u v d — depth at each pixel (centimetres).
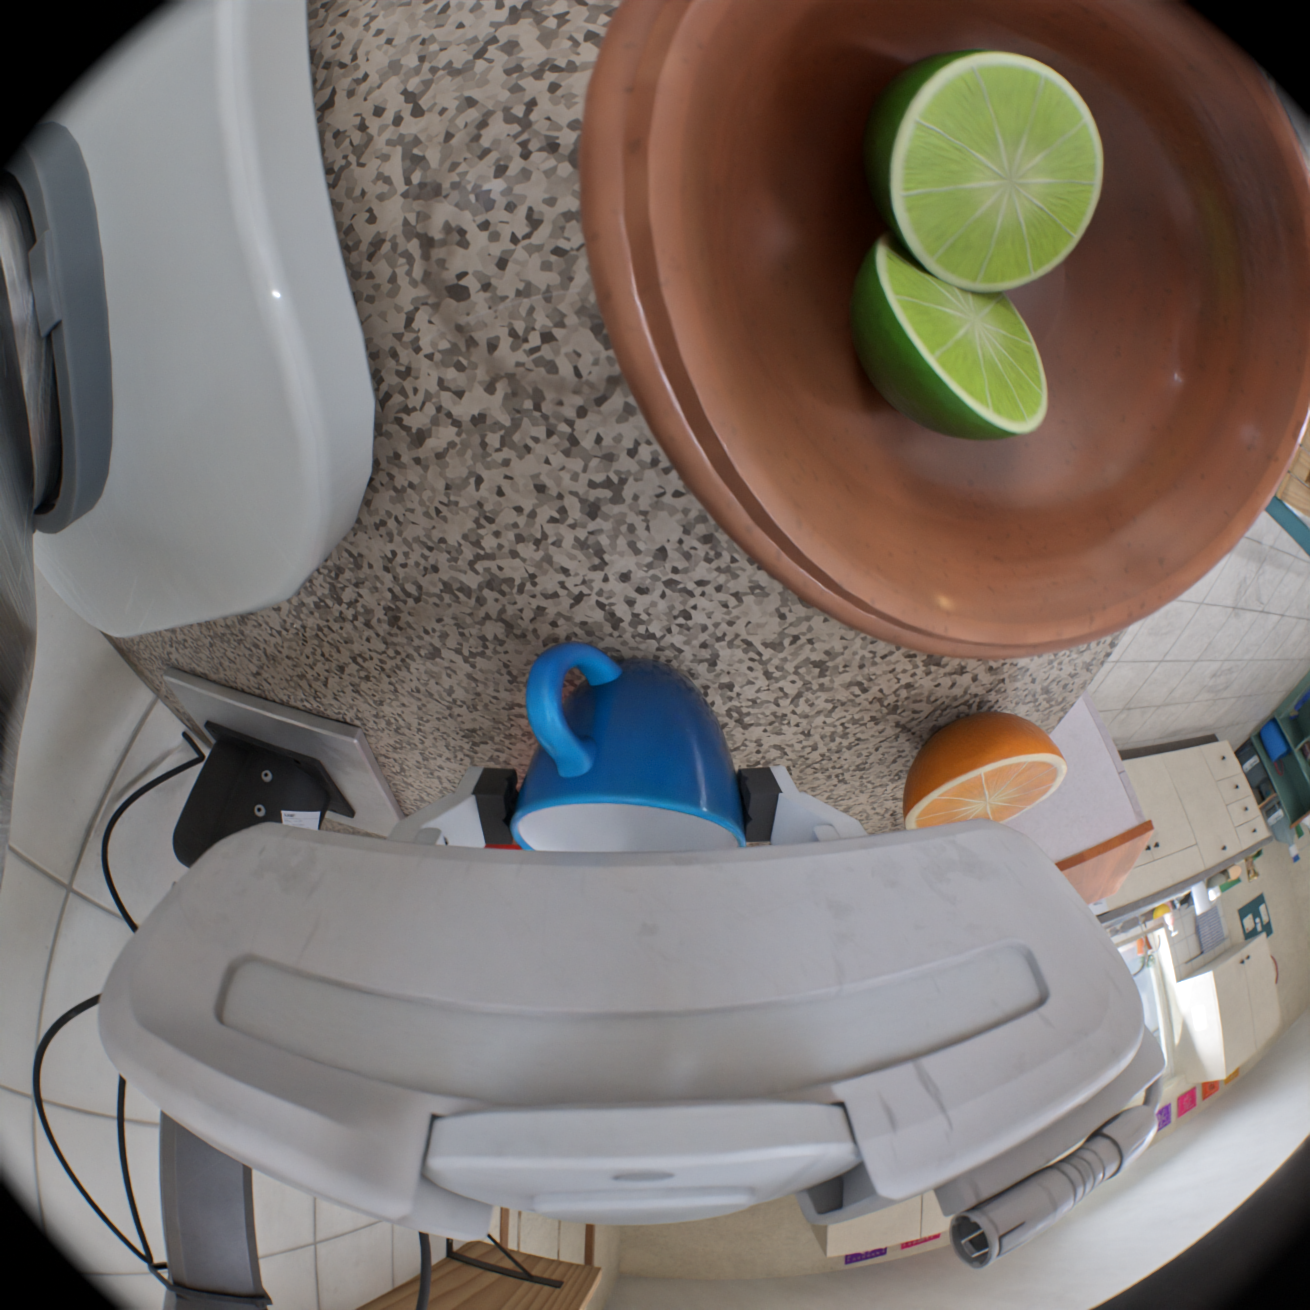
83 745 12.6
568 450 10.1
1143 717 167.4
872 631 7.4
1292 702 142.3
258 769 19.7
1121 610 6.4
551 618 14.2
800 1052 5.2
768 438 5.6
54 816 9.6
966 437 6.0
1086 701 78.5
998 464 7.8
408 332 7.6
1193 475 5.1
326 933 5.9
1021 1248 56.0
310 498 7.2
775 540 6.2
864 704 17.0
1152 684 147.7
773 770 14.0
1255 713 165.5
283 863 7.1
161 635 15.0
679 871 8.6
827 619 13.9
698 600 13.5
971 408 5.1
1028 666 15.0
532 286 7.2
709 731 13.0
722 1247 102.6
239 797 18.4
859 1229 86.5
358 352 6.6
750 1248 101.0
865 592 6.6
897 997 6.0
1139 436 6.0
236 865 6.6
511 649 15.3
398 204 5.3
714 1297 75.6
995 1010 5.3
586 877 8.3
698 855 9.1
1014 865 8.2
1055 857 69.6
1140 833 56.7
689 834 15.6
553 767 11.4
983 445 7.7
